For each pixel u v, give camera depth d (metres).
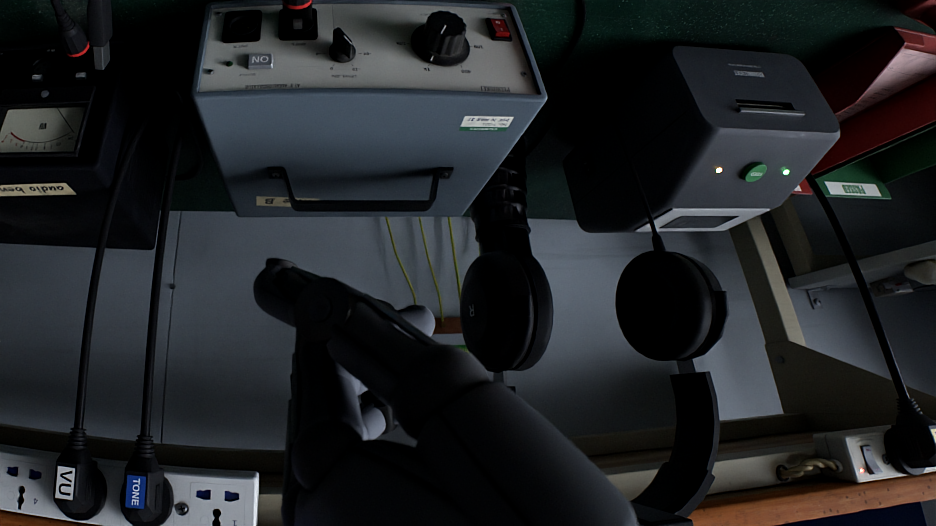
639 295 0.275
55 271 0.688
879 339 0.253
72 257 0.697
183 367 0.630
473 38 0.266
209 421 0.601
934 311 0.617
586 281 0.666
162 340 0.646
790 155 0.262
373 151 0.307
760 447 0.393
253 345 0.642
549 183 0.544
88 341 0.268
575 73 0.346
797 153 0.260
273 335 0.647
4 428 0.490
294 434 0.081
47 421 0.597
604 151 0.381
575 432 0.576
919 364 0.580
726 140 0.261
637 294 0.276
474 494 0.053
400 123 0.274
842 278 0.561
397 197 0.375
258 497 0.269
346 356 0.083
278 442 0.589
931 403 0.336
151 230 0.420
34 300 0.669
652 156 0.314
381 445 0.069
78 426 0.248
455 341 0.637
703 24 0.275
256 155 0.318
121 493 0.243
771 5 0.249
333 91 0.251
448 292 0.666
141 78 0.358
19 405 0.605
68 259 0.695
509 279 0.232
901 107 0.303
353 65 0.262
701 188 0.292
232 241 0.704
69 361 0.632
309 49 0.269
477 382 0.067
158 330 0.651
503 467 0.053
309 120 0.276
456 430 0.060
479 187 0.351
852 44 0.267
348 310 0.086
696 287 0.222
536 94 0.246
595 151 0.396
